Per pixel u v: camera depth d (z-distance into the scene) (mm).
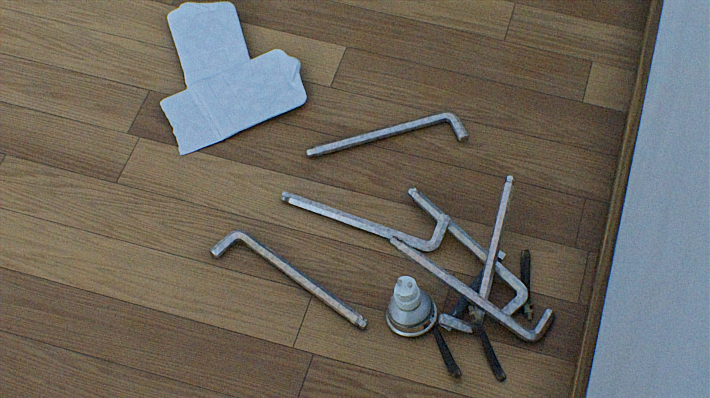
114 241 1194
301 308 1154
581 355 1087
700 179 683
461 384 1110
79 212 1214
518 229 1216
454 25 1385
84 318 1141
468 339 1139
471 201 1236
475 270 1186
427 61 1350
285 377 1110
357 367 1118
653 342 705
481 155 1272
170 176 1244
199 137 1271
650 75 1275
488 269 1159
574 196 1243
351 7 1398
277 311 1152
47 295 1155
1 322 1136
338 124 1292
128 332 1133
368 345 1132
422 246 1191
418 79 1334
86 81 1319
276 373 1112
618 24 1393
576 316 1157
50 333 1131
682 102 885
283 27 1376
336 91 1320
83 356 1117
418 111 1306
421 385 1109
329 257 1190
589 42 1375
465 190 1244
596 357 1056
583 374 1075
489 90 1327
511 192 1191
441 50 1361
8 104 1296
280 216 1218
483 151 1275
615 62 1357
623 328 892
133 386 1100
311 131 1285
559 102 1319
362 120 1296
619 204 1189
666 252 752
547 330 1147
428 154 1271
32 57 1338
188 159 1258
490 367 1122
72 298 1154
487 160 1268
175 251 1189
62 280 1166
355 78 1332
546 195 1243
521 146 1281
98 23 1371
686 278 639
